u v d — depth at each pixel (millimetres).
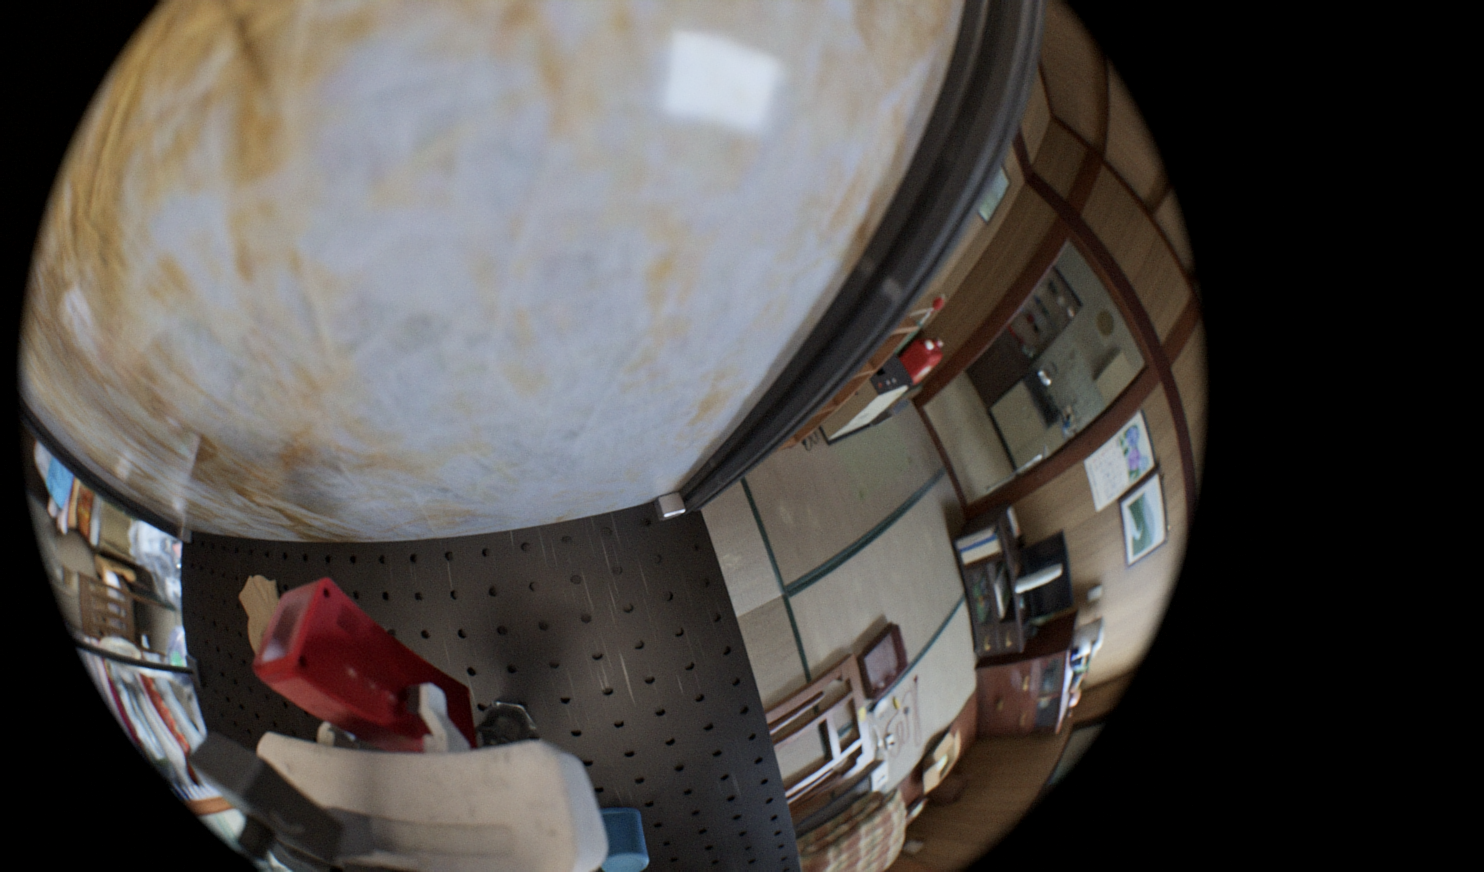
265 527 225
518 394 145
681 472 327
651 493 371
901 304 114
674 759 207
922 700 564
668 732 233
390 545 328
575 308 112
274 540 274
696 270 110
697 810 150
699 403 201
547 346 124
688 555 375
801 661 854
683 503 389
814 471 1374
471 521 305
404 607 287
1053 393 1077
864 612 955
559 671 276
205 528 199
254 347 70
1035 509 636
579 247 92
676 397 186
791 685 793
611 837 99
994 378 1764
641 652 299
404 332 97
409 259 76
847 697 685
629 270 104
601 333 126
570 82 50
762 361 178
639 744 222
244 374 75
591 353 135
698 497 345
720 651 301
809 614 978
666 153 71
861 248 115
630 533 386
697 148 71
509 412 155
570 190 75
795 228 101
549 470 230
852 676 745
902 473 1397
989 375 1829
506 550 355
